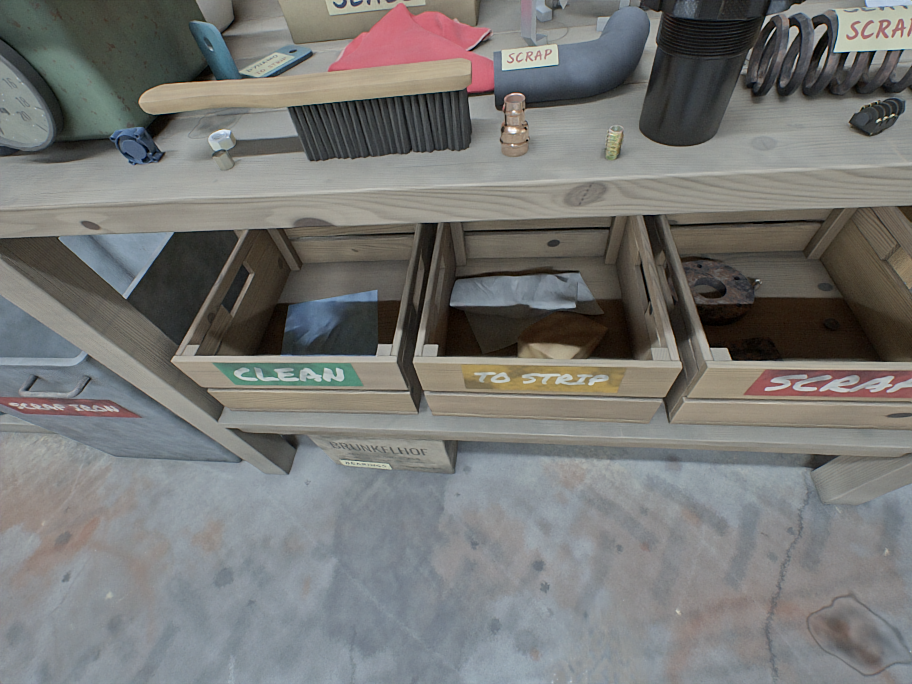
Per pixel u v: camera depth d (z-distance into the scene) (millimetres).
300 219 399
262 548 1018
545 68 384
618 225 874
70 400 850
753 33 288
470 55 450
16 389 825
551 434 754
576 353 722
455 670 840
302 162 404
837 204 339
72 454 1233
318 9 559
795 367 574
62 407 889
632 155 351
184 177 413
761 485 976
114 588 1003
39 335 1022
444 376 676
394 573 954
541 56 383
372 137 383
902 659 776
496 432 768
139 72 443
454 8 545
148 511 1105
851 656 786
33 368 734
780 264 907
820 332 800
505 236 957
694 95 317
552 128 389
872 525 905
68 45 377
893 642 791
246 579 982
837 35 327
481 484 1049
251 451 983
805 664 787
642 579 894
